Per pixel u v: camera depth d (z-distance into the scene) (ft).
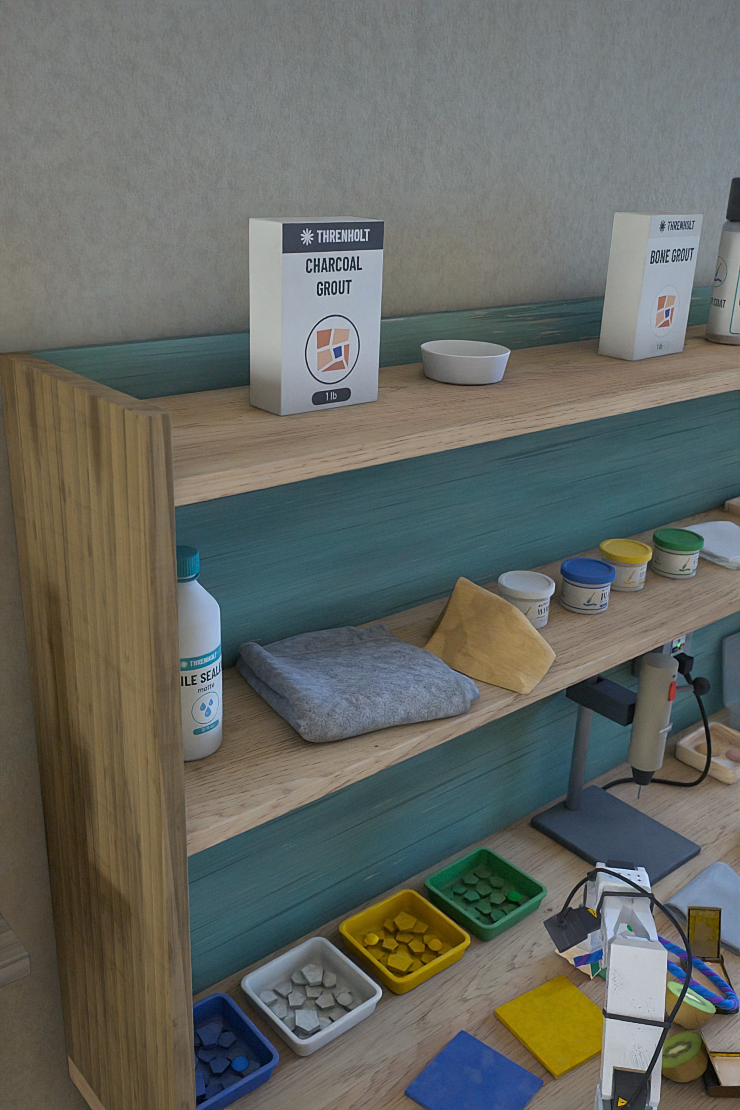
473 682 3.432
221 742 3.124
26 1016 3.578
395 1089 3.649
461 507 4.135
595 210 4.192
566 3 3.742
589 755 5.395
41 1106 3.752
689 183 4.537
